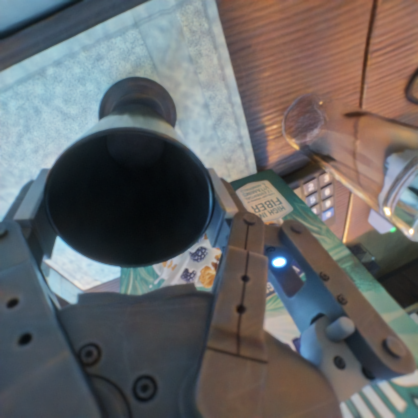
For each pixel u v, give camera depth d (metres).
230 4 0.168
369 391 0.102
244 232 0.077
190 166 0.104
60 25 0.150
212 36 0.178
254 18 0.178
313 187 0.295
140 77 0.175
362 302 0.061
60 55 0.158
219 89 0.209
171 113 0.199
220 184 0.100
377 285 0.142
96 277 0.332
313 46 0.203
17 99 0.168
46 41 0.153
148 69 0.183
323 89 0.235
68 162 0.079
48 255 0.076
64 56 0.160
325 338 0.058
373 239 2.377
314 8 0.182
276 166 0.289
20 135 0.186
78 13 0.148
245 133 0.246
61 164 0.070
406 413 0.094
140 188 0.141
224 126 0.235
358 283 0.147
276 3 0.174
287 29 0.189
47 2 0.138
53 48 0.154
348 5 0.187
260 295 0.052
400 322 0.121
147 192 0.138
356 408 0.099
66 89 0.175
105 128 0.064
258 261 0.061
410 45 0.224
